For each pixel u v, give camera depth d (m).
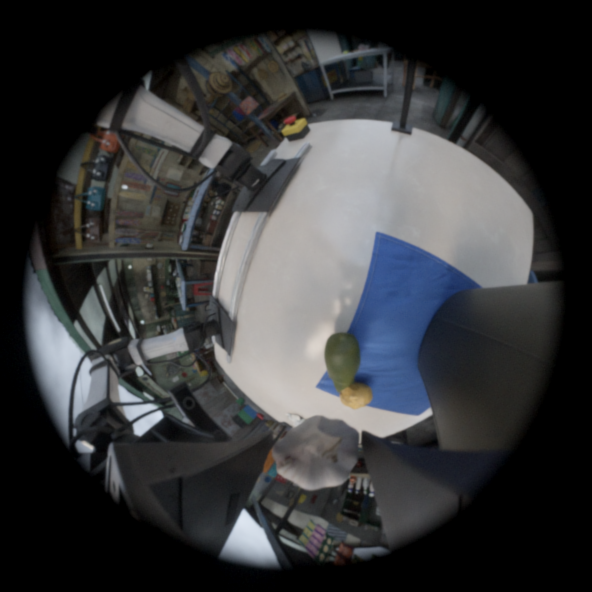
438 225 0.072
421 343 0.119
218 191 0.961
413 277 0.122
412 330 0.130
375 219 0.137
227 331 0.350
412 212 0.095
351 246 0.169
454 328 0.050
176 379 1.958
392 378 0.149
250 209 0.230
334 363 0.135
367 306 0.171
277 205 0.221
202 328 0.305
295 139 0.138
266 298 0.271
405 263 0.127
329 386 0.224
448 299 0.081
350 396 0.149
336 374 0.143
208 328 0.325
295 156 0.149
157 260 2.251
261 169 0.195
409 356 0.132
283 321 0.257
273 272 0.251
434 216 0.071
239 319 0.341
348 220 0.161
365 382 0.180
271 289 0.260
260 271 0.269
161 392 1.024
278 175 0.177
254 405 2.329
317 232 0.192
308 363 0.243
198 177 1.376
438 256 0.087
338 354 0.131
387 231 0.132
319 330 0.220
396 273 0.138
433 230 0.081
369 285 0.165
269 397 0.360
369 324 0.172
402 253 0.126
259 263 0.267
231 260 0.325
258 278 0.275
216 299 0.394
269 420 2.112
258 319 0.295
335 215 0.169
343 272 0.184
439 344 0.069
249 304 0.304
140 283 1.831
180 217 1.761
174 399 0.053
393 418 0.135
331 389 0.222
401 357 0.141
